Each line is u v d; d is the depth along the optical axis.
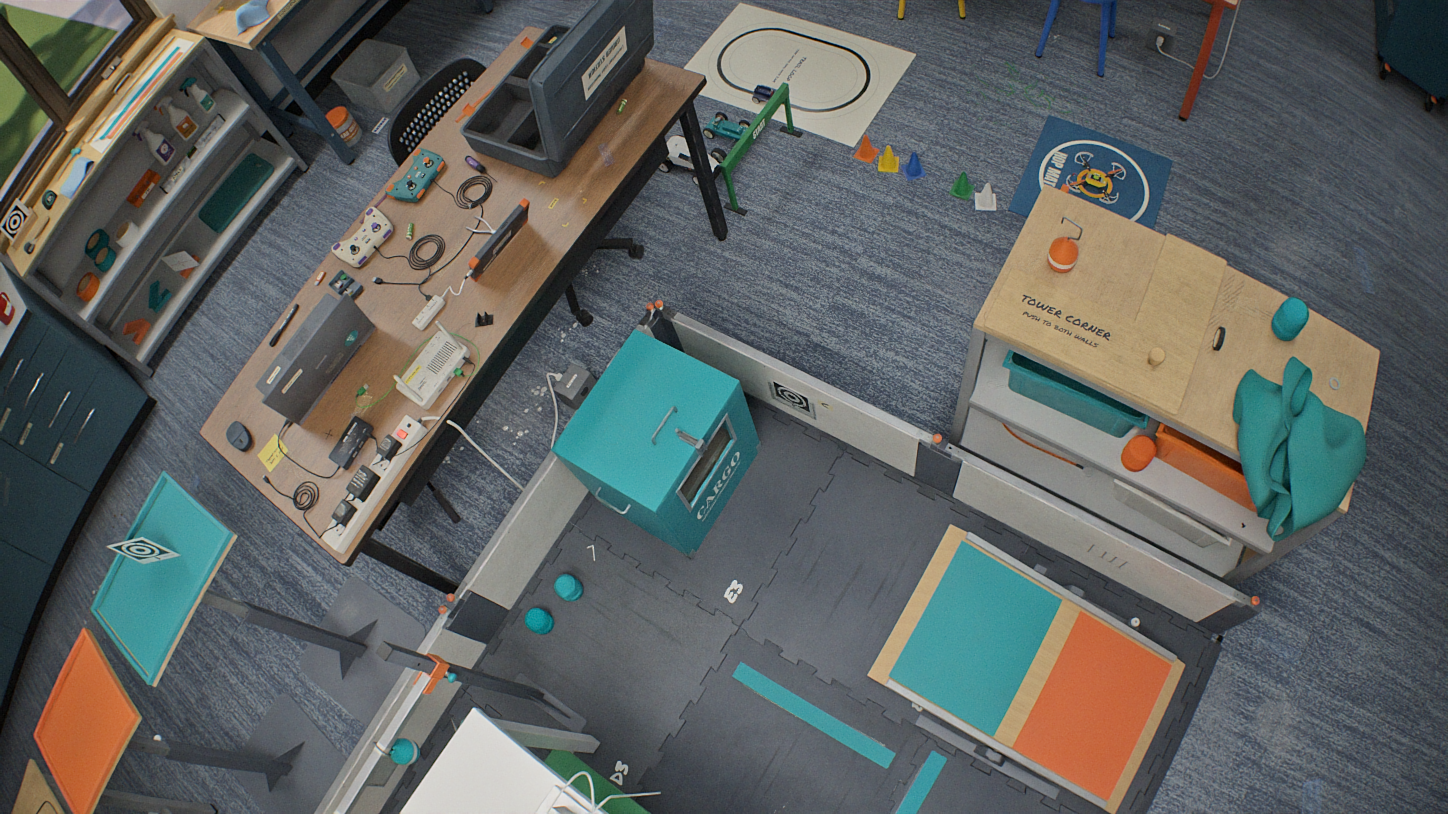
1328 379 1.481
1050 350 1.621
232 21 2.766
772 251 2.832
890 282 2.701
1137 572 2.041
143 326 3.142
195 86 2.982
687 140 2.427
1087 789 1.932
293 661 2.531
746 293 2.781
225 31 2.745
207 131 2.983
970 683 2.033
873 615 2.271
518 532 2.317
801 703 2.208
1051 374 1.974
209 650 2.602
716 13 3.398
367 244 2.168
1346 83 2.721
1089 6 3.080
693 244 2.903
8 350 2.244
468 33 3.671
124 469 3.018
